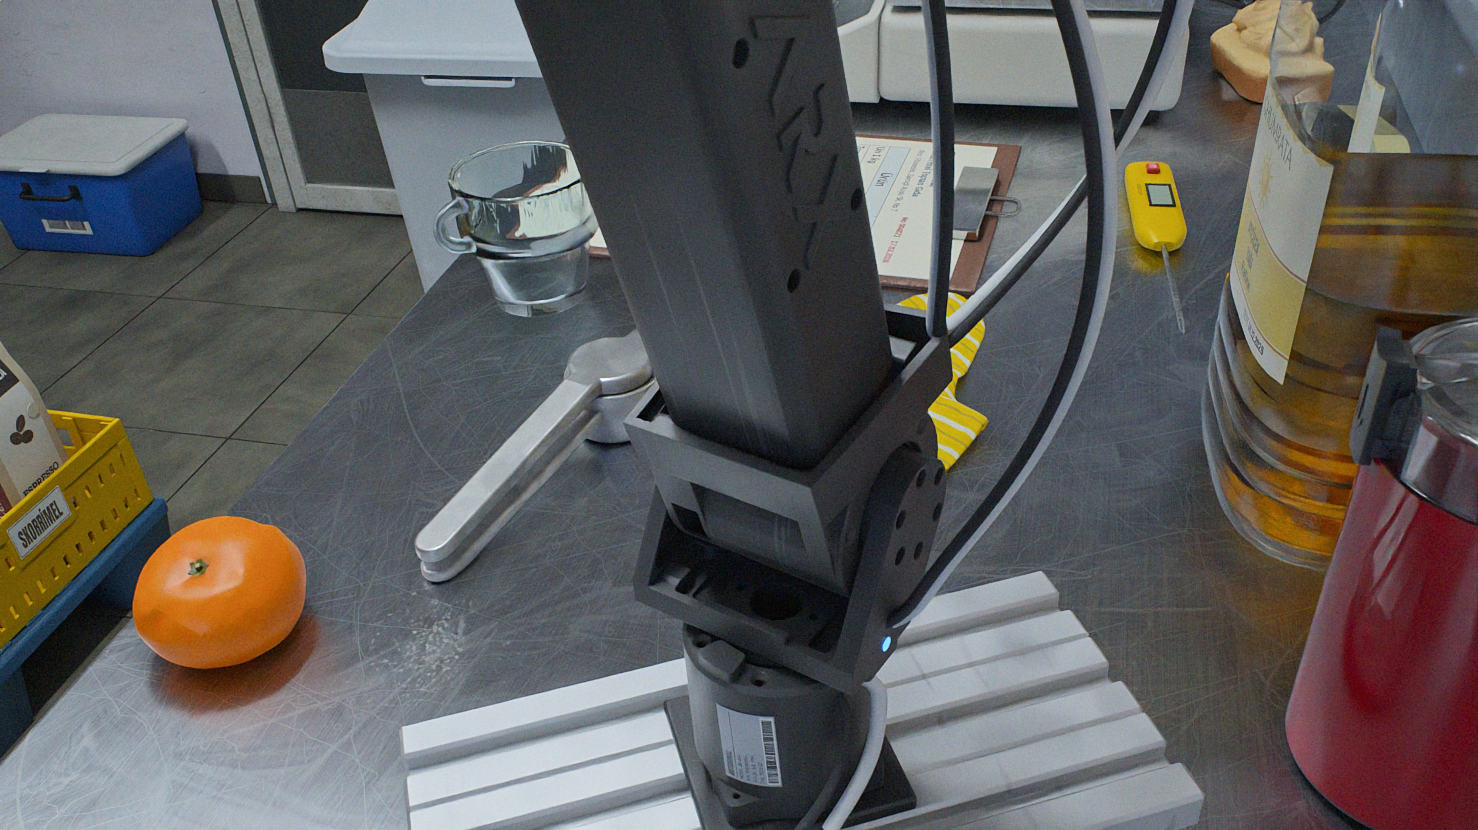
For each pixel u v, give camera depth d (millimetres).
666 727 455
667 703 456
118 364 2512
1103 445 648
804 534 352
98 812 486
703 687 392
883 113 1019
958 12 958
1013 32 947
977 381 701
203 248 2912
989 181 879
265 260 2850
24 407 1722
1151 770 432
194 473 2209
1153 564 574
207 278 2792
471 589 580
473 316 782
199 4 2821
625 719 468
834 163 292
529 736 461
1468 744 413
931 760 438
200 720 522
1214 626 541
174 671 546
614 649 545
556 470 651
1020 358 718
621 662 539
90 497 1807
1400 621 405
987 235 834
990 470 635
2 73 3053
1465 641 392
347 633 560
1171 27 348
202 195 3122
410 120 1733
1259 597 554
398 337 766
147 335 2600
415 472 654
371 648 552
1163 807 419
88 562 1817
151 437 2301
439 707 522
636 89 258
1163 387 688
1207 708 505
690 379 333
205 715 524
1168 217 815
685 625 404
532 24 260
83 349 2565
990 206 868
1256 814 463
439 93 1695
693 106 253
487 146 1732
